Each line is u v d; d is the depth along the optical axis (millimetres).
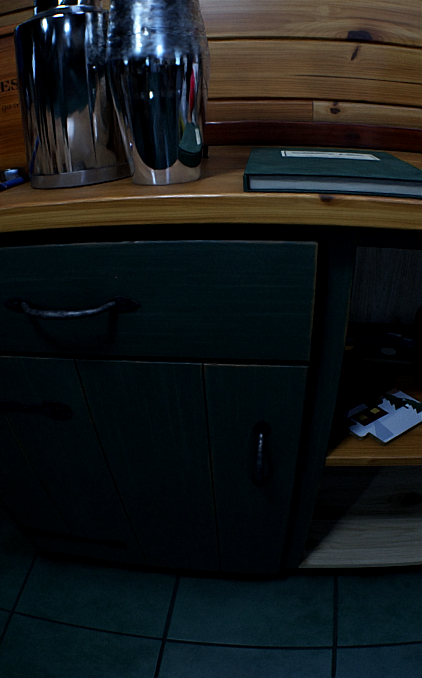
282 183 373
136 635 744
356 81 653
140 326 475
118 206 390
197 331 472
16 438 614
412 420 642
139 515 697
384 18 570
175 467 607
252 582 861
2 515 1022
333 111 693
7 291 466
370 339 848
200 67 355
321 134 705
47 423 584
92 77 382
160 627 762
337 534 856
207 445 573
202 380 510
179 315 462
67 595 826
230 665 678
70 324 483
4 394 562
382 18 570
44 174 440
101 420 567
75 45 354
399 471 998
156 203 385
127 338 486
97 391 537
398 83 643
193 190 391
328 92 673
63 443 606
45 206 395
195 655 701
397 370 770
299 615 777
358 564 785
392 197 364
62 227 407
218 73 673
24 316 484
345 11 572
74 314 439
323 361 502
